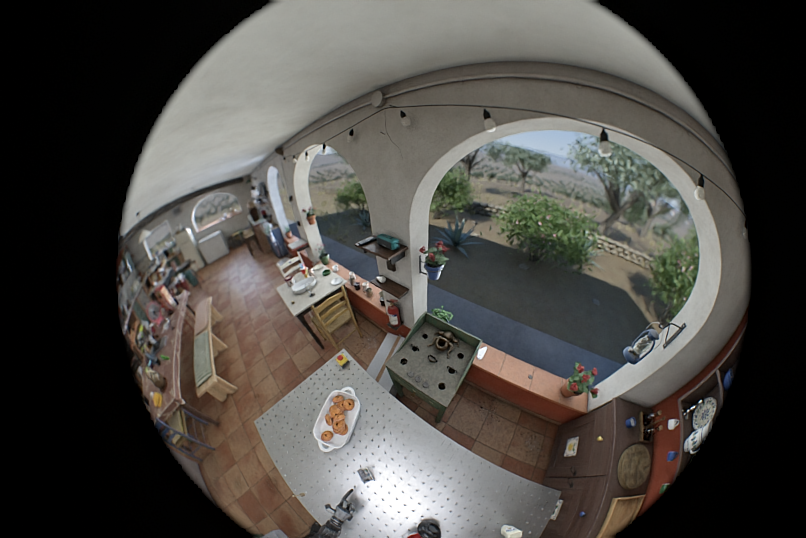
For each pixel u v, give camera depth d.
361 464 0.592
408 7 0.144
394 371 1.036
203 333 1.166
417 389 0.981
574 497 0.400
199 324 1.234
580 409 0.955
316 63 0.317
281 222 3.339
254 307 2.262
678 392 0.363
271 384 1.371
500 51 0.311
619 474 0.294
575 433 0.871
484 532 0.307
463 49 0.332
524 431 1.218
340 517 0.284
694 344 0.298
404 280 1.358
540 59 0.294
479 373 1.451
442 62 0.428
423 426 0.800
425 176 0.828
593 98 0.292
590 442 0.660
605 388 0.876
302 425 0.691
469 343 1.224
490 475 0.568
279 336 1.915
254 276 2.974
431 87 0.550
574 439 0.830
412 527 0.344
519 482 0.518
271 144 1.332
